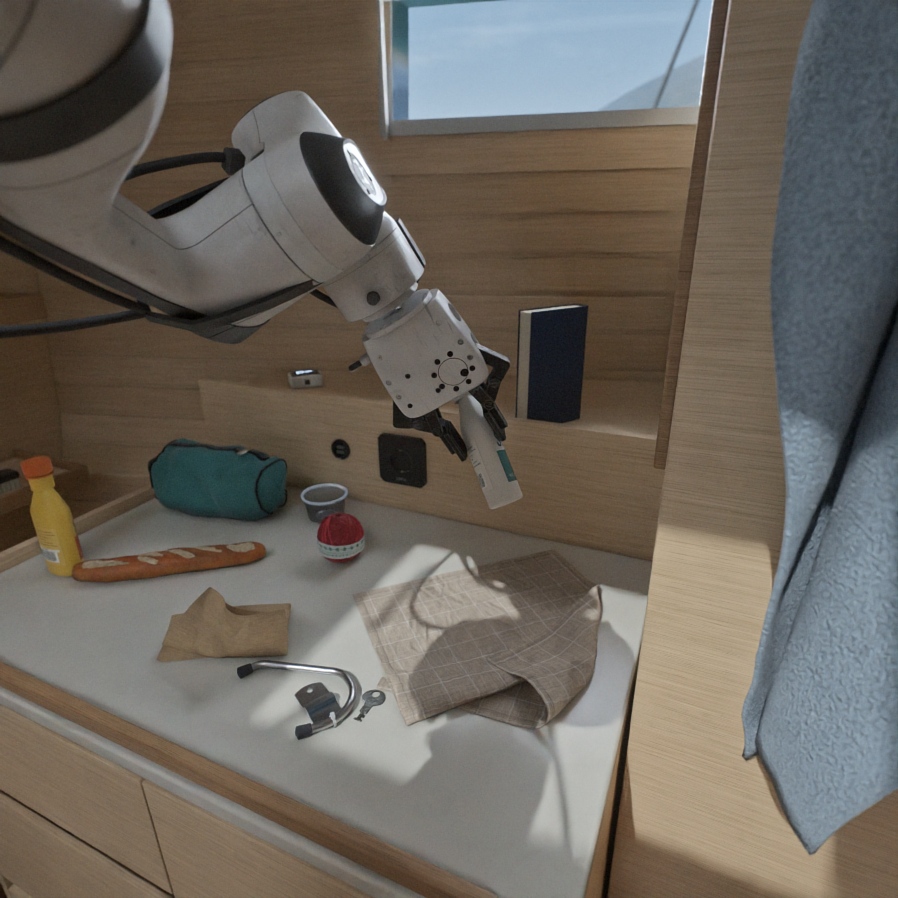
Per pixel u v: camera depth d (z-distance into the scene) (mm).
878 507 282
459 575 791
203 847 553
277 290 426
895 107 238
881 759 293
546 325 837
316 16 1062
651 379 1145
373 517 952
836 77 252
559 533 870
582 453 811
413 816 474
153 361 1323
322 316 1224
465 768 514
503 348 1178
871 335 271
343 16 1054
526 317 829
